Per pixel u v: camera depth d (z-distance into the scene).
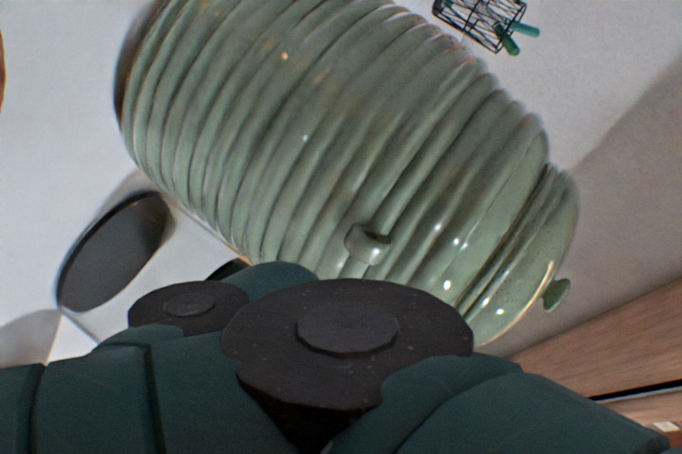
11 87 0.233
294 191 0.256
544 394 0.052
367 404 0.052
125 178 0.357
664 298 1.171
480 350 2.365
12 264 0.306
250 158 0.262
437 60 0.264
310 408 0.052
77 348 0.441
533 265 0.261
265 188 0.261
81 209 0.335
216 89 0.262
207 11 0.263
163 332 0.128
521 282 0.262
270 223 0.269
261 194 0.263
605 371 1.218
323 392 0.053
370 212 0.251
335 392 0.053
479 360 0.058
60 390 0.053
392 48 0.259
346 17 0.265
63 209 0.319
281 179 0.258
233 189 0.272
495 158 0.255
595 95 0.940
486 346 2.279
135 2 0.268
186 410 0.052
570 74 0.939
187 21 0.264
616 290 1.366
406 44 0.263
